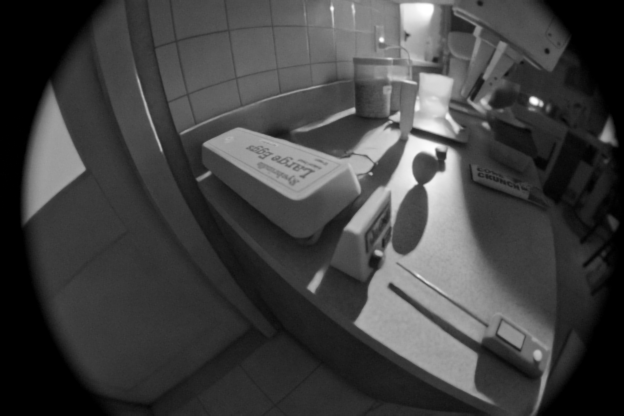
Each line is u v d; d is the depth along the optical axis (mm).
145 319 456
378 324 160
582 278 740
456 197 280
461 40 526
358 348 207
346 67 565
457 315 152
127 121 223
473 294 164
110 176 292
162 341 529
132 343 420
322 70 506
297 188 197
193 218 406
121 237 355
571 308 634
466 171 335
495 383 92
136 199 363
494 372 100
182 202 371
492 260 189
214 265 499
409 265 203
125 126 224
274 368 796
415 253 213
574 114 1021
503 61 122
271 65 393
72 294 239
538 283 148
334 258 197
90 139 226
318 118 564
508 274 170
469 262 193
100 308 317
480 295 161
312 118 547
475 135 483
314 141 451
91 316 290
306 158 242
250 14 289
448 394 121
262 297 693
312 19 393
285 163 236
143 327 453
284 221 201
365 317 166
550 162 1317
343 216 256
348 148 414
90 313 287
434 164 267
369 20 527
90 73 169
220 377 729
